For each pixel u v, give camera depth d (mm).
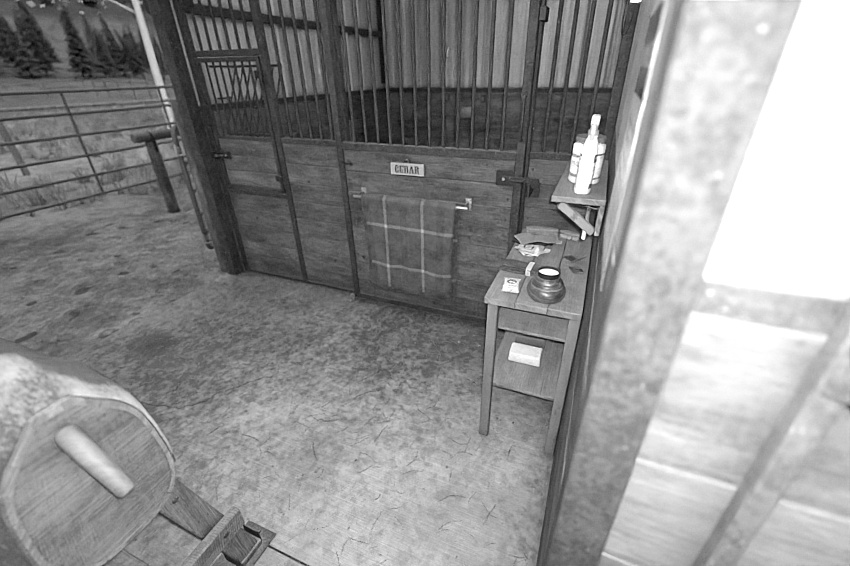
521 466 1904
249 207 3428
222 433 2104
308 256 3421
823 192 396
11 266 3992
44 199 6137
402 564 1534
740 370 509
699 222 445
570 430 965
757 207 423
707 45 375
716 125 400
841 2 335
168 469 1095
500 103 5192
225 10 3171
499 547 1583
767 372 497
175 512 1238
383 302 3201
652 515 680
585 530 756
